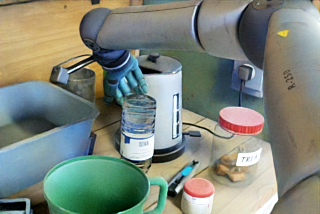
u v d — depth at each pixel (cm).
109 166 77.6
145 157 83.1
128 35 63.3
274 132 34.1
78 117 102.3
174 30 57.1
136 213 66.9
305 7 44.7
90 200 79.6
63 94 104.7
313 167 27.5
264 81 39.3
